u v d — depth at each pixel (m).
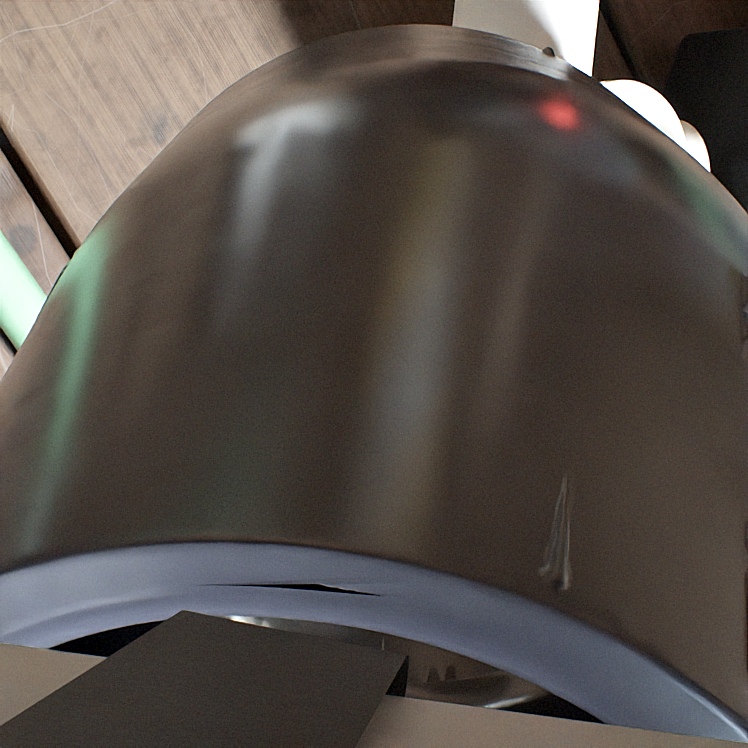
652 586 0.084
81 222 0.365
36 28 0.357
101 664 0.054
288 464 0.085
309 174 0.110
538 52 0.160
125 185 0.369
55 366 0.103
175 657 0.057
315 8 0.385
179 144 0.127
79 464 0.090
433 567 0.080
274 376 0.091
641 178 0.115
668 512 0.090
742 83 0.396
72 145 0.363
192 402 0.091
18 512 0.088
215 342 0.095
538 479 0.087
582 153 0.114
